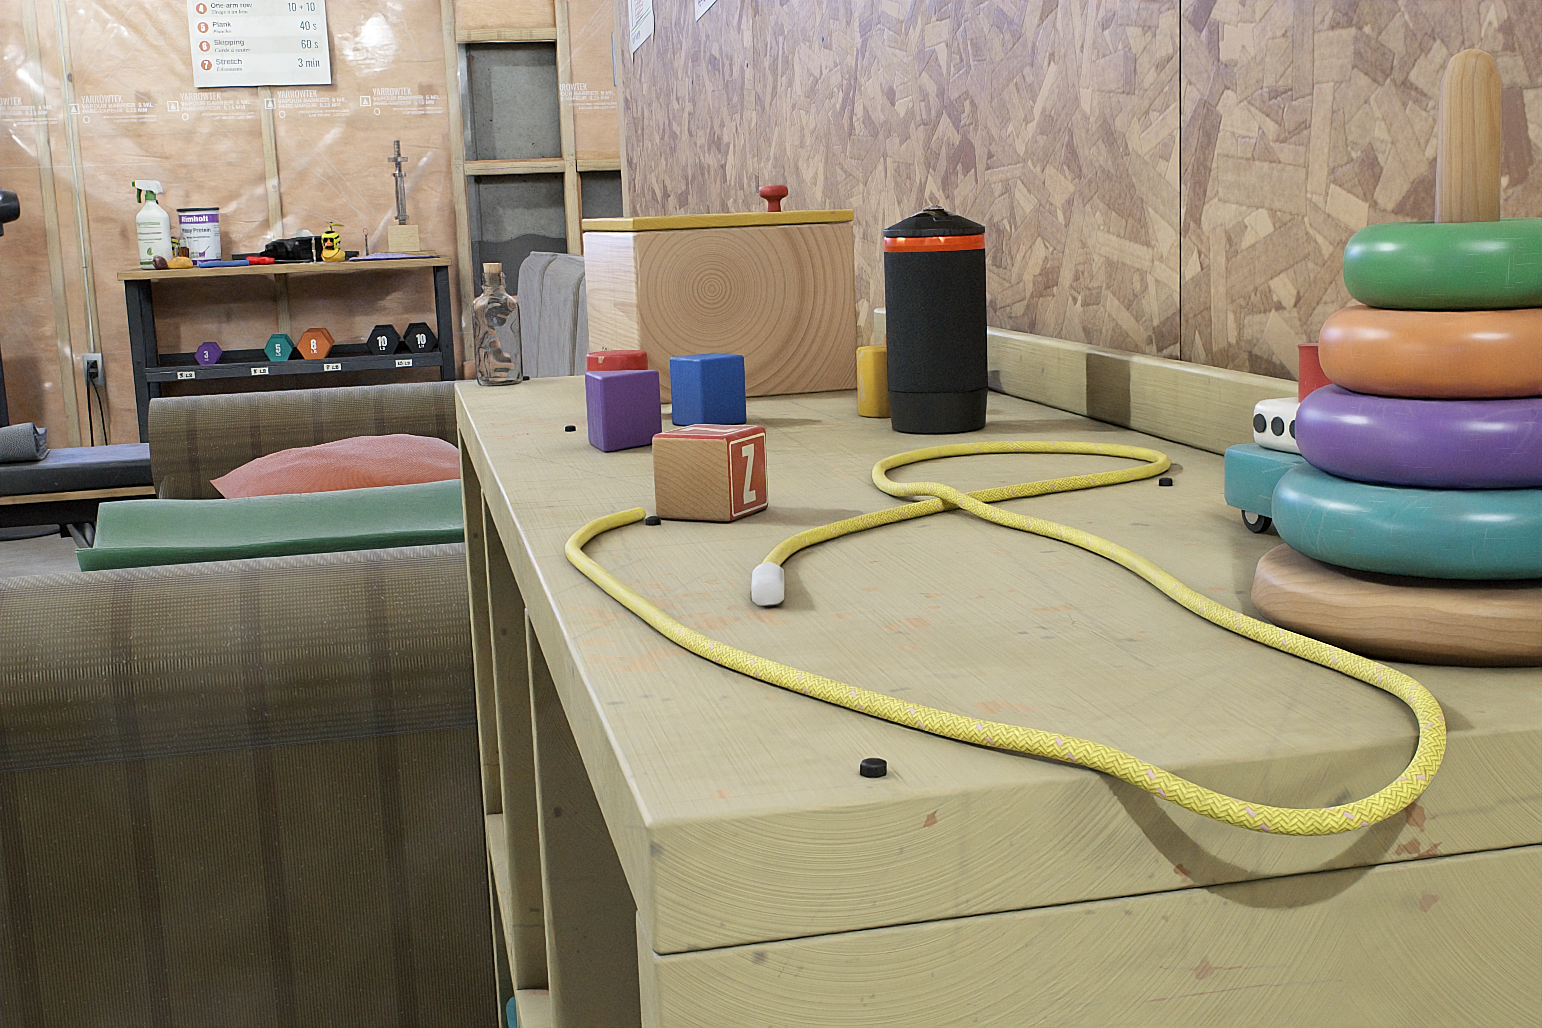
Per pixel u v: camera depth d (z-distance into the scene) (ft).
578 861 2.679
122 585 5.244
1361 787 1.498
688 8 8.603
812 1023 1.425
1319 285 2.976
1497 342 1.696
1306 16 2.953
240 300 19.343
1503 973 1.558
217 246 18.760
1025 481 2.907
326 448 9.694
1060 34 4.008
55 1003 5.271
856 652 1.854
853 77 5.754
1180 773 1.460
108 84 18.770
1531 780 1.533
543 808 2.654
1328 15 2.885
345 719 5.276
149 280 18.766
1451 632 1.690
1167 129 3.503
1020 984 1.459
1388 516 1.725
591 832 2.676
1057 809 1.441
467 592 5.349
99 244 19.013
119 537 8.113
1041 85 4.144
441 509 8.502
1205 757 1.470
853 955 1.423
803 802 1.399
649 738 1.583
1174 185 3.491
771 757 1.515
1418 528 1.708
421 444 9.877
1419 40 2.641
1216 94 3.289
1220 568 2.190
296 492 9.220
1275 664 1.744
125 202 18.949
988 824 1.430
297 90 19.175
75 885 5.229
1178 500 2.675
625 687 1.754
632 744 1.567
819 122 6.237
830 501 2.788
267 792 5.306
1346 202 2.874
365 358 18.334
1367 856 1.510
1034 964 1.459
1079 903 1.463
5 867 5.178
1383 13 2.729
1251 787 1.476
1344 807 1.407
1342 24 2.846
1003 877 1.440
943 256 3.451
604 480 3.095
